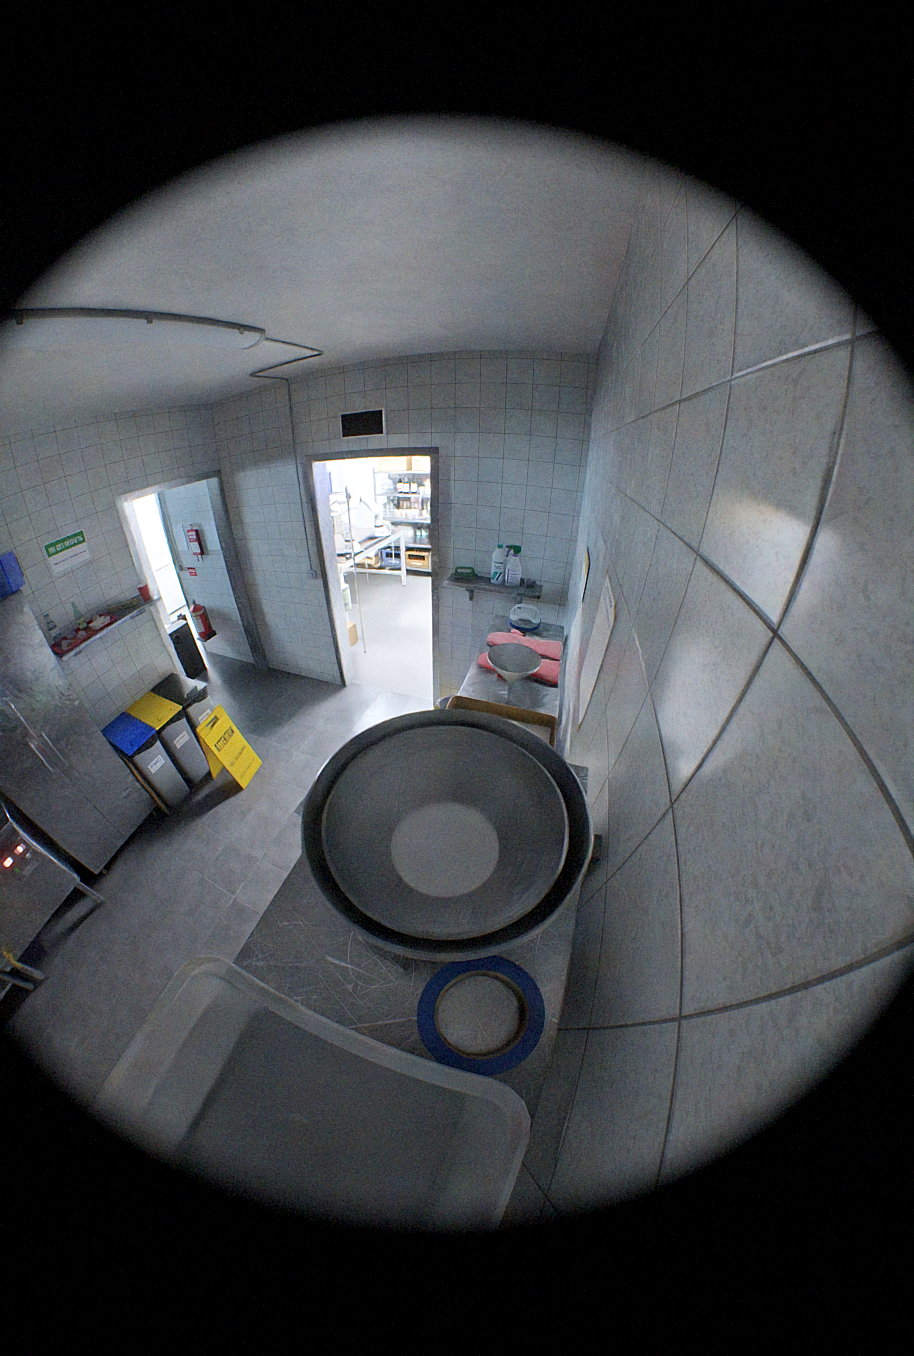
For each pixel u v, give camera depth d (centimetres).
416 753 43.4
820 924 6.3
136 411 157.0
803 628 11.3
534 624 171.3
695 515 25.5
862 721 7.2
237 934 152.9
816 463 9.5
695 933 13.6
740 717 16.0
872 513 6.6
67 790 138.6
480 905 30.1
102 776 162.8
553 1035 21.4
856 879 5.6
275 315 85.0
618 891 27.1
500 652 121.6
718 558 20.9
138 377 103.3
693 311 19.6
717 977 10.2
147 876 170.4
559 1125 13.9
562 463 175.3
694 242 14.5
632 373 51.4
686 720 23.5
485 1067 18.3
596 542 99.4
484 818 41.2
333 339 123.3
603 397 102.7
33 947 104.8
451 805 42.9
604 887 31.2
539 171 23.6
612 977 20.7
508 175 25.7
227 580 315.3
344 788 36.7
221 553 297.7
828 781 8.4
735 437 17.1
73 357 57.6
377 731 42.1
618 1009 17.3
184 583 341.9
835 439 7.8
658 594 35.2
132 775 185.3
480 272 65.9
